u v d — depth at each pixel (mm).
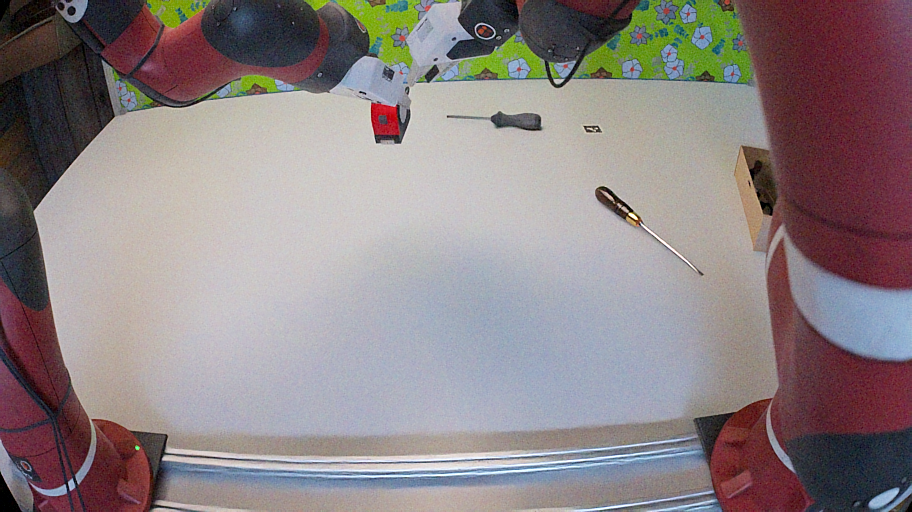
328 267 901
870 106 120
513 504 576
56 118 1906
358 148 1219
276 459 599
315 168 1156
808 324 192
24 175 1871
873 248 141
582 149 1195
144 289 862
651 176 1104
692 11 1405
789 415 247
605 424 655
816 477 226
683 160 1157
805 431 224
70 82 1824
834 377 184
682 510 546
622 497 575
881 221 134
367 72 664
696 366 718
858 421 180
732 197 1042
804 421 223
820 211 155
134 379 709
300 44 549
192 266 909
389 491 591
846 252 151
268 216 1021
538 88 1467
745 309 798
